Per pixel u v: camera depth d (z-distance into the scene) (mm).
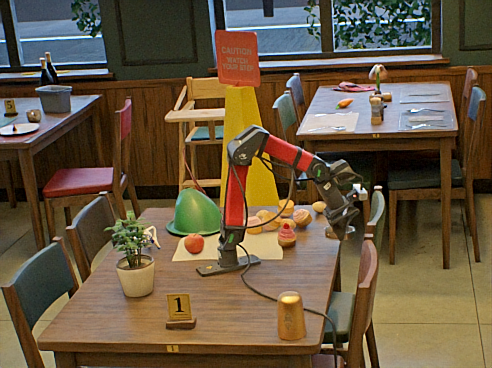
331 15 5380
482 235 4807
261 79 5429
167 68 5508
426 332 3798
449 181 4246
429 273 4381
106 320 2455
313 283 2590
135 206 5076
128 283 2565
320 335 2280
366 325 2376
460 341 3701
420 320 3909
